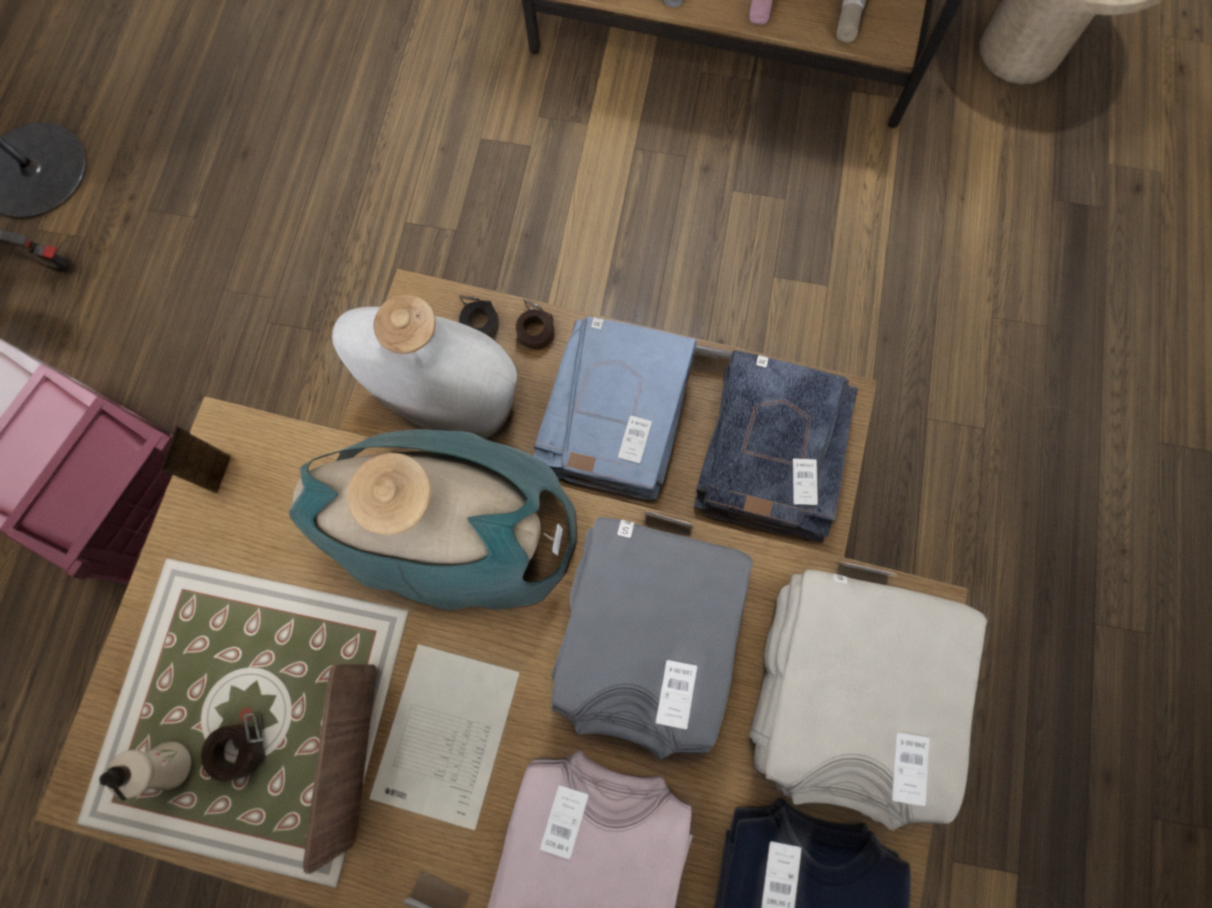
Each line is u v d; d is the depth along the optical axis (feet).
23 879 6.352
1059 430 7.167
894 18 7.465
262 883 4.045
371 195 7.898
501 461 3.976
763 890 3.702
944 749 3.582
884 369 7.343
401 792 4.146
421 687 4.279
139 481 6.038
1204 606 6.750
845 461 5.439
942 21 6.666
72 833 6.435
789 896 3.685
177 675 4.313
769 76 8.180
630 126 8.053
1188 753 6.453
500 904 3.606
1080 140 7.931
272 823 4.115
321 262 7.718
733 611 3.852
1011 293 7.517
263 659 4.328
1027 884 6.228
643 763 4.164
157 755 3.976
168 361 7.480
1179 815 6.335
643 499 5.394
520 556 3.594
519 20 8.410
